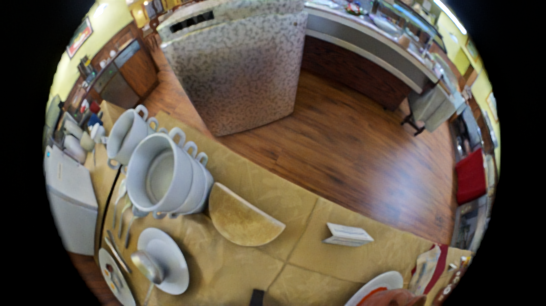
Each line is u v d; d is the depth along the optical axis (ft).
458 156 3.174
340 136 3.921
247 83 2.485
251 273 0.685
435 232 2.229
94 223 0.556
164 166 0.634
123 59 2.643
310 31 3.333
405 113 4.456
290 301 0.584
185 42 1.380
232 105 2.873
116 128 0.604
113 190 0.895
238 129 3.718
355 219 0.813
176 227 0.788
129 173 0.463
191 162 0.632
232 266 0.702
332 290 0.600
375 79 3.574
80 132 0.934
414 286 0.367
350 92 4.714
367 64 3.335
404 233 0.709
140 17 9.208
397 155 3.649
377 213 2.973
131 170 0.480
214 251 0.740
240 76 2.287
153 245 0.676
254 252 0.749
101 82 2.108
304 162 3.614
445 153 3.612
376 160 3.599
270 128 4.025
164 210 0.468
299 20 1.642
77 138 0.799
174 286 0.543
